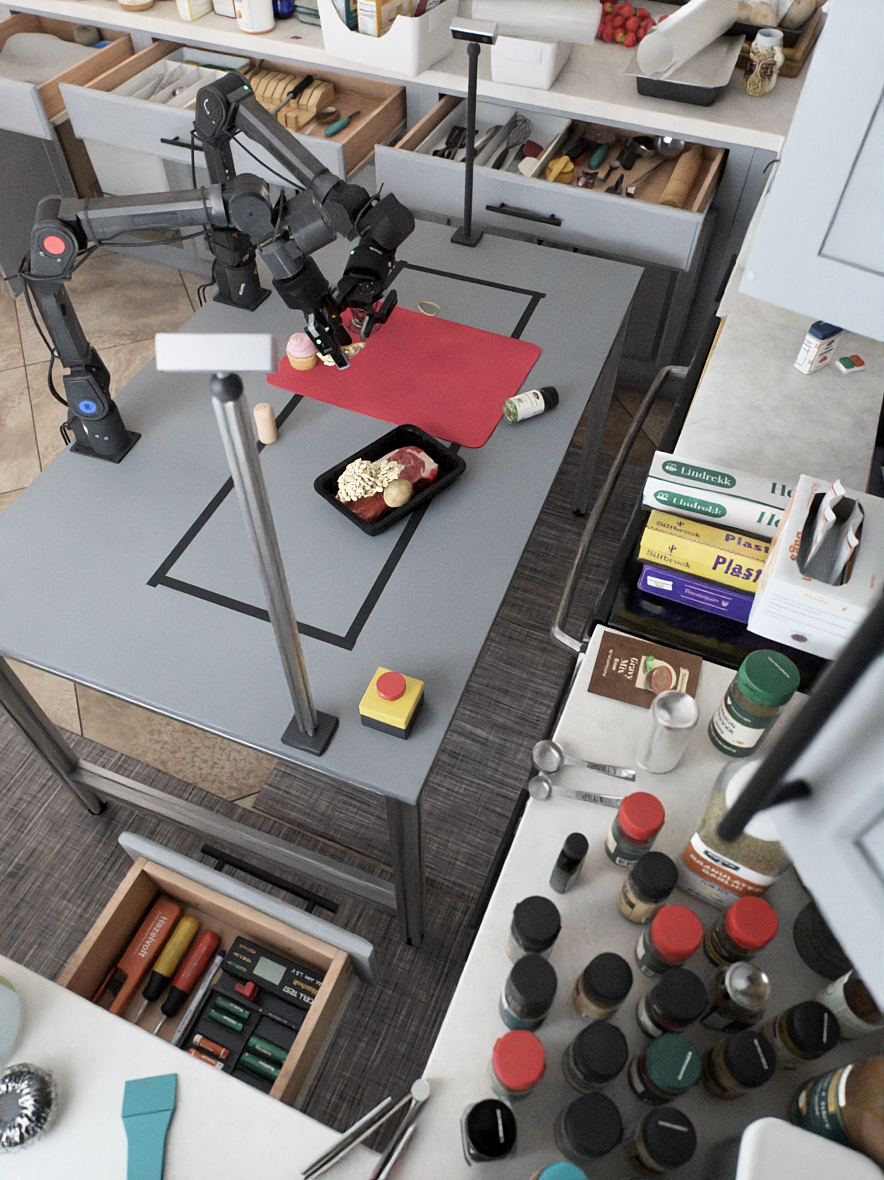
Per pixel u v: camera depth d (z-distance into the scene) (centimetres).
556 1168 66.3
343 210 144.9
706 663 107.9
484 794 193.5
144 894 101.2
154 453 149.3
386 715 111.5
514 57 208.8
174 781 194.8
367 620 127.4
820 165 61.9
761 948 81.2
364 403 157.7
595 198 192.9
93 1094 78.2
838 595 87.5
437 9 210.7
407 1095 76.9
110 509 141.0
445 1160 75.3
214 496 143.0
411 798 110.0
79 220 116.4
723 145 208.8
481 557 135.3
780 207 65.5
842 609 87.9
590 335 171.7
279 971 97.9
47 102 233.4
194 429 153.3
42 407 275.0
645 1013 78.1
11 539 136.7
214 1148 75.7
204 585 131.3
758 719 91.6
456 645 124.8
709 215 220.7
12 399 277.3
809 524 100.2
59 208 117.1
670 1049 71.3
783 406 135.3
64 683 211.0
